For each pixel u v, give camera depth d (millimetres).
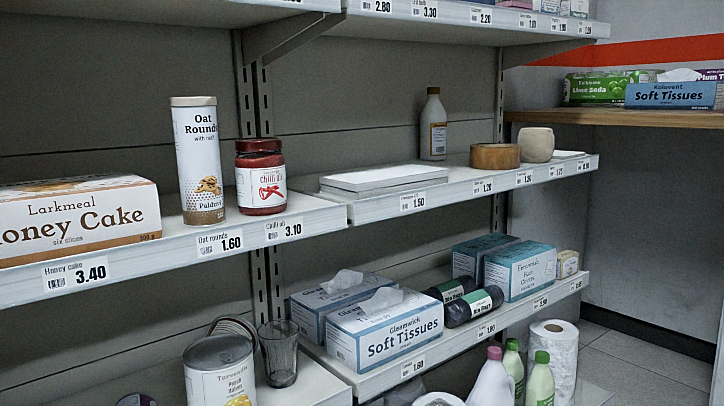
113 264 561
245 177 691
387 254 1260
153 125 852
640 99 1408
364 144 1156
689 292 1704
